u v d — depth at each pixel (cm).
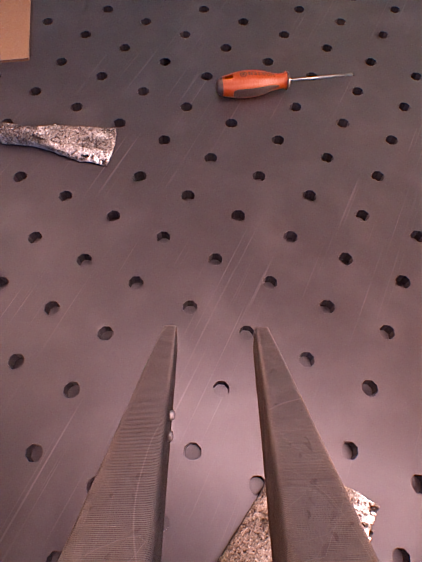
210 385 34.6
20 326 36.5
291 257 39.4
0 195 42.0
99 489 9.7
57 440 32.8
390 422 33.5
